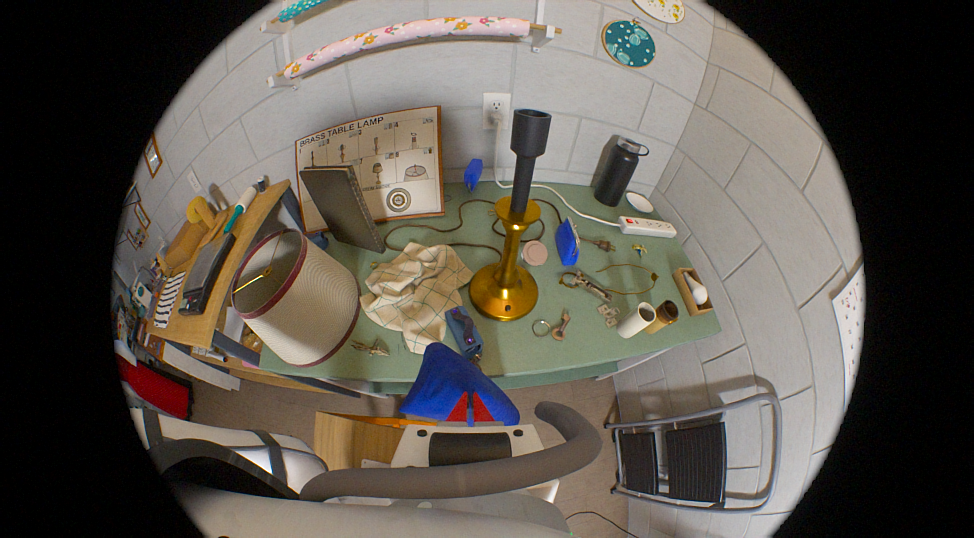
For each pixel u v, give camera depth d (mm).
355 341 396
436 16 206
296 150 418
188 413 543
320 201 403
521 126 175
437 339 412
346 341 402
